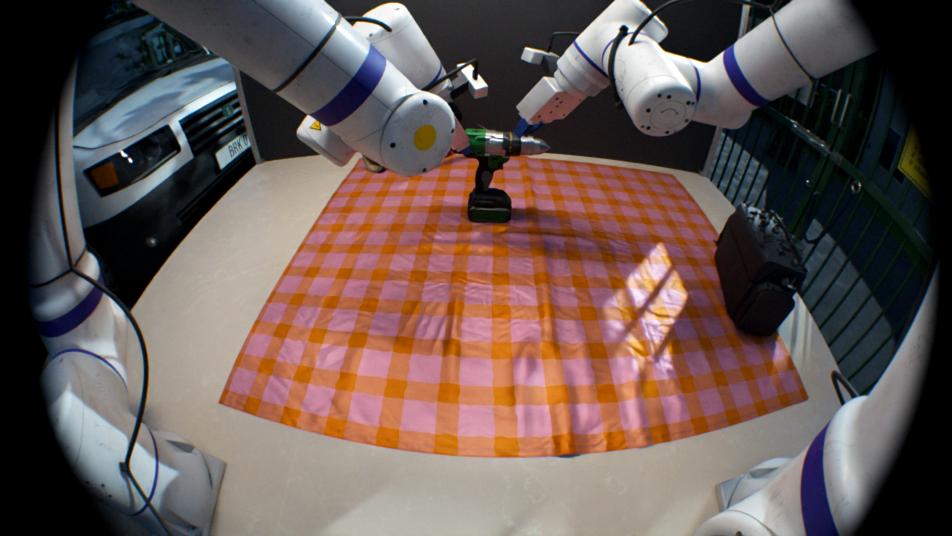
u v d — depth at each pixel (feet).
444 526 1.136
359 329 1.908
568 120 3.496
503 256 2.414
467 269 2.307
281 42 0.624
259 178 3.453
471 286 2.193
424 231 2.615
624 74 1.207
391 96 0.969
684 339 1.865
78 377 0.489
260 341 1.785
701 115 1.277
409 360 1.773
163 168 3.560
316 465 1.287
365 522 1.115
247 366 1.641
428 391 1.640
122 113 2.928
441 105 1.095
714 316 1.996
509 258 2.400
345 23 0.759
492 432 1.484
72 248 0.576
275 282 2.171
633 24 1.215
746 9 2.089
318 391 1.587
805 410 1.347
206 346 1.702
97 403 0.546
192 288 2.078
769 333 1.756
